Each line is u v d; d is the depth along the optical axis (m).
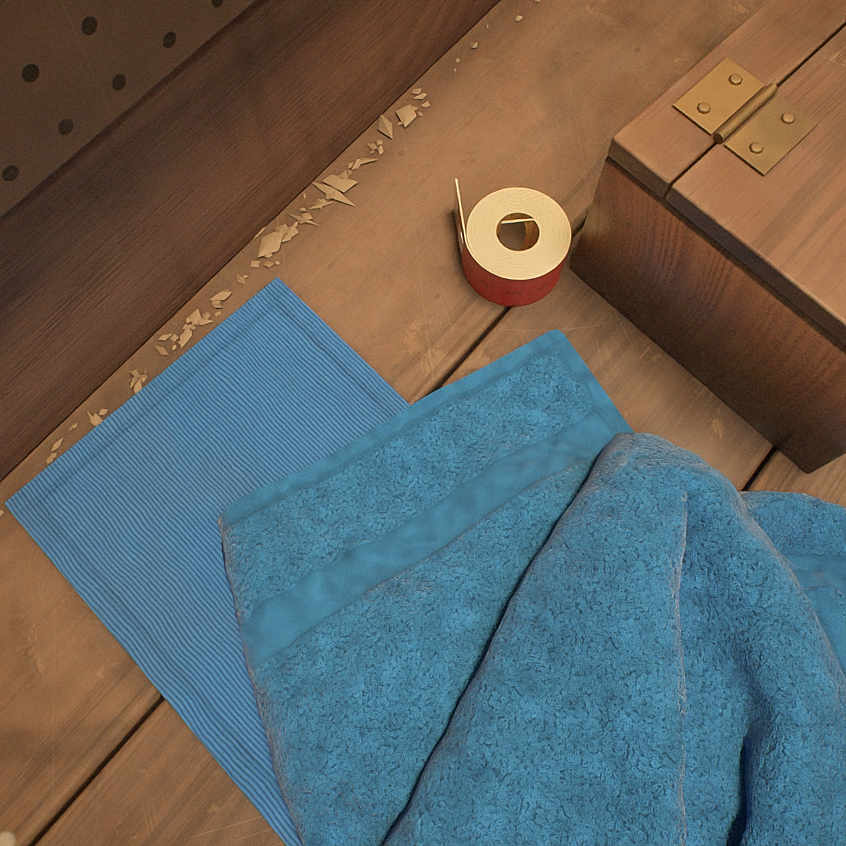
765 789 0.286
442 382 0.427
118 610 0.376
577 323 0.430
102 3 0.255
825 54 0.350
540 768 0.299
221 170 0.383
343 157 0.465
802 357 0.341
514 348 0.425
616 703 0.302
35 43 0.245
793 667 0.299
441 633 0.347
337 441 0.404
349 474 0.393
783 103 0.339
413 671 0.337
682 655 0.311
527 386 0.414
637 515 0.331
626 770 0.293
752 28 0.355
